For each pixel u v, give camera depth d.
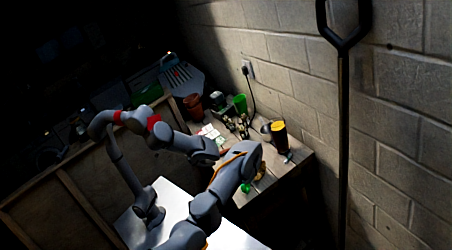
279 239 1.308
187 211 1.044
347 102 0.615
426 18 0.386
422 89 0.456
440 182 0.498
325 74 0.730
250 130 1.301
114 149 0.889
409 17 0.416
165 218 1.062
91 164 1.612
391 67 0.506
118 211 1.808
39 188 1.505
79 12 3.362
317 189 1.108
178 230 0.531
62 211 1.622
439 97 0.426
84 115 3.338
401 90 0.506
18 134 3.387
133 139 1.683
